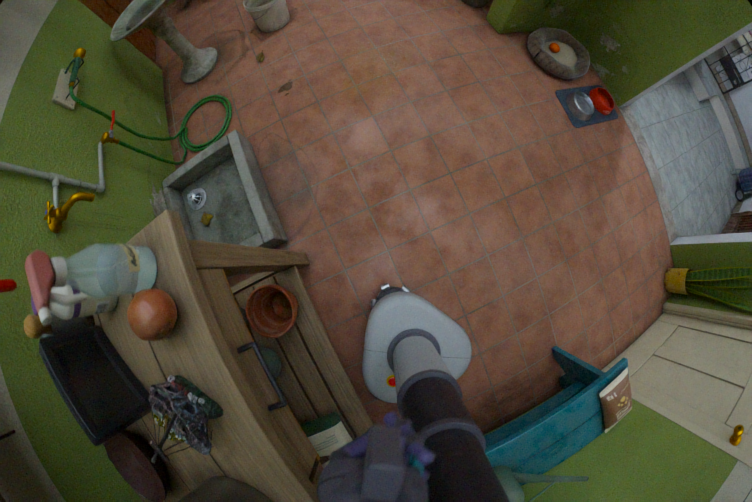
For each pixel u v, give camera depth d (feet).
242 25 3.804
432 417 1.382
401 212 3.860
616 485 1.629
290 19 3.785
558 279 3.833
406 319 3.043
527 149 3.783
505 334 3.878
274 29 3.751
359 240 3.885
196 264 1.331
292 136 3.859
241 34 3.812
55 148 1.344
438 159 3.825
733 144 3.127
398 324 3.046
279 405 1.382
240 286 3.212
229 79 3.848
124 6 2.327
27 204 1.005
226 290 1.533
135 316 0.851
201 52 3.499
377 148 3.839
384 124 3.825
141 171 2.954
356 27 3.771
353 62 3.799
